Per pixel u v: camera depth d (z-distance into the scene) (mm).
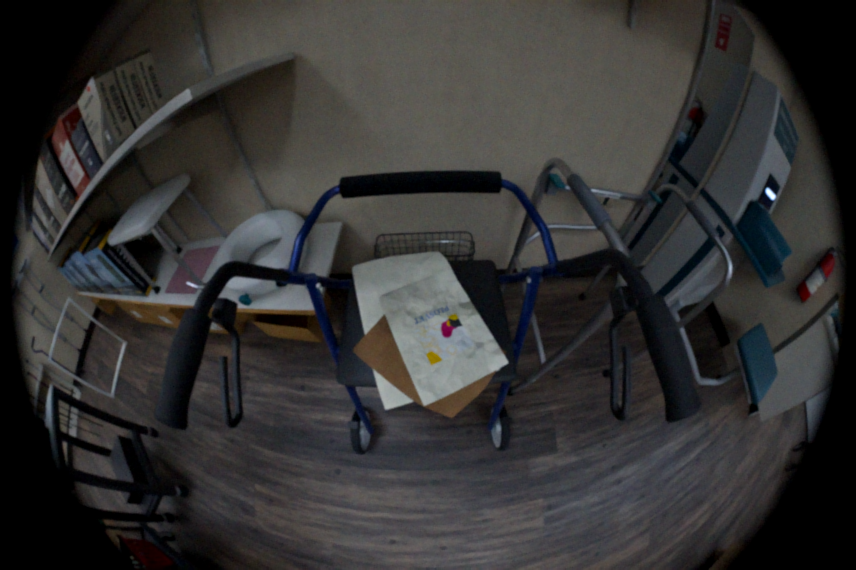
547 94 507
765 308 471
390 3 323
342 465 726
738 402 560
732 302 773
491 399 889
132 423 450
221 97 421
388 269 592
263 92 456
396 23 369
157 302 639
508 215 884
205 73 341
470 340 476
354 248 1013
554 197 806
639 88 417
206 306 191
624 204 804
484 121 593
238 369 235
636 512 459
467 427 826
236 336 242
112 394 593
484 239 991
